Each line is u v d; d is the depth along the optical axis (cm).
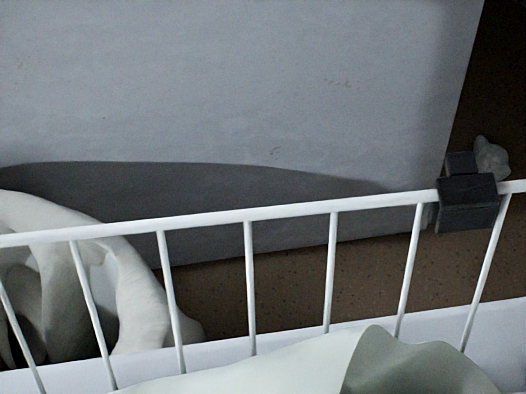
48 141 132.8
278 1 117.1
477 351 74.4
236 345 74.7
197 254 162.9
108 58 121.0
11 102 125.2
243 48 123.0
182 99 129.5
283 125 137.2
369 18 121.7
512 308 75.4
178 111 131.4
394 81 132.6
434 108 138.9
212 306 165.8
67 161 137.0
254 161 143.3
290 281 167.0
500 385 73.6
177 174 143.3
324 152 143.9
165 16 116.5
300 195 152.5
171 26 118.0
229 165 143.3
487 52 180.2
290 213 56.9
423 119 140.7
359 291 166.4
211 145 138.7
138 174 141.9
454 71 132.7
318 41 123.9
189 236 157.9
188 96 129.1
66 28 115.8
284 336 74.9
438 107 138.8
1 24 113.8
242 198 150.9
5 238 56.5
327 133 140.2
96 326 64.7
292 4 117.8
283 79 129.0
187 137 136.4
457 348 74.5
